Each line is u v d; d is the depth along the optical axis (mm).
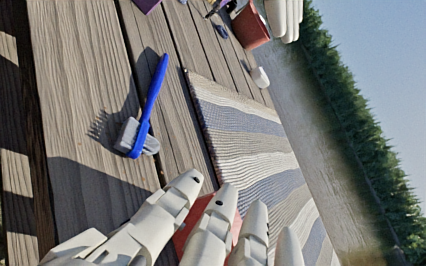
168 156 250
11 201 492
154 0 314
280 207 437
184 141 285
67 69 191
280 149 604
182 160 267
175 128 280
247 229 99
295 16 168
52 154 156
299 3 178
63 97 178
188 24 451
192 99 348
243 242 89
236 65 614
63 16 210
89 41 223
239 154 381
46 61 179
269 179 448
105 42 241
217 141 336
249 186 363
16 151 534
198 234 76
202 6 576
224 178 310
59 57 189
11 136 538
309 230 528
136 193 197
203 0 608
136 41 287
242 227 104
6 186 495
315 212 640
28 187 526
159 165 236
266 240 98
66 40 202
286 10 148
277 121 705
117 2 291
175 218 78
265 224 108
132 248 50
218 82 458
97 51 226
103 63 227
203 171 292
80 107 187
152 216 66
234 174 338
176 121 288
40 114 160
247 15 705
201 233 76
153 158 241
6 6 652
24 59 178
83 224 154
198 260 62
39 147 155
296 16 168
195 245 69
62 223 144
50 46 187
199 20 514
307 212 574
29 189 526
